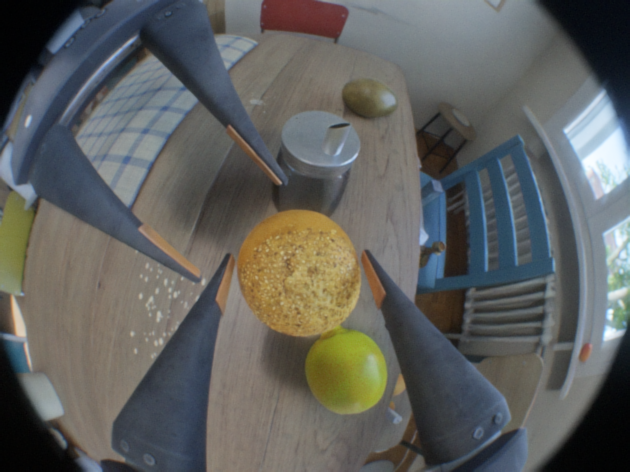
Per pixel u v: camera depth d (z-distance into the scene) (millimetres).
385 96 264
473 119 1034
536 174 561
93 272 176
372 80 257
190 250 215
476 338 701
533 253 279
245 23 750
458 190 1271
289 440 163
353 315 223
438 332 68
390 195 277
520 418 118
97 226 54
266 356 196
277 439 162
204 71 59
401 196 280
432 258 600
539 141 451
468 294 871
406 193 283
